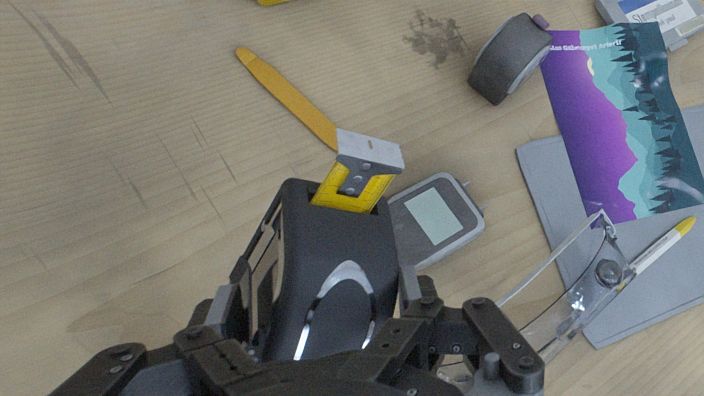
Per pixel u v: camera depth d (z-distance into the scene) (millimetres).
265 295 248
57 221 386
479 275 499
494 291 501
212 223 424
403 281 253
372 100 503
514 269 515
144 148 418
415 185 471
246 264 256
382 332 202
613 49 629
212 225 424
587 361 520
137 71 430
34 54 409
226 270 419
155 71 436
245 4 479
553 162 561
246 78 463
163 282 400
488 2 585
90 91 415
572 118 587
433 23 551
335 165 246
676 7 677
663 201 605
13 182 385
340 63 500
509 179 538
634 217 583
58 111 404
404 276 257
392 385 185
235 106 454
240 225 432
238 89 458
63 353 369
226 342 190
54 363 367
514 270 515
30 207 384
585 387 513
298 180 256
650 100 640
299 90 479
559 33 612
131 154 414
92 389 173
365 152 250
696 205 623
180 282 405
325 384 141
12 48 406
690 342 574
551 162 560
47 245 381
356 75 504
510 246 519
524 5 604
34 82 404
